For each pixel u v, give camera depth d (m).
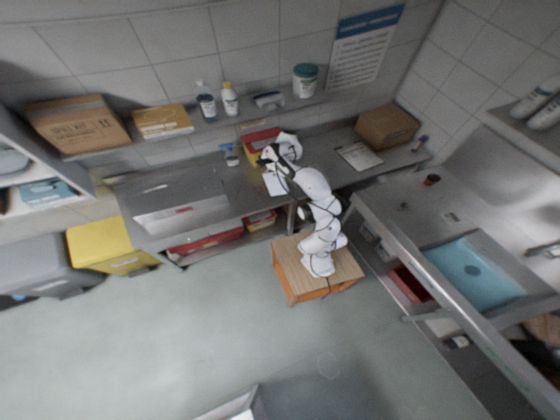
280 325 2.334
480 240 1.867
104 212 2.236
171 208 1.753
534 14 1.380
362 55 1.752
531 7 1.381
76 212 2.125
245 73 1.566
